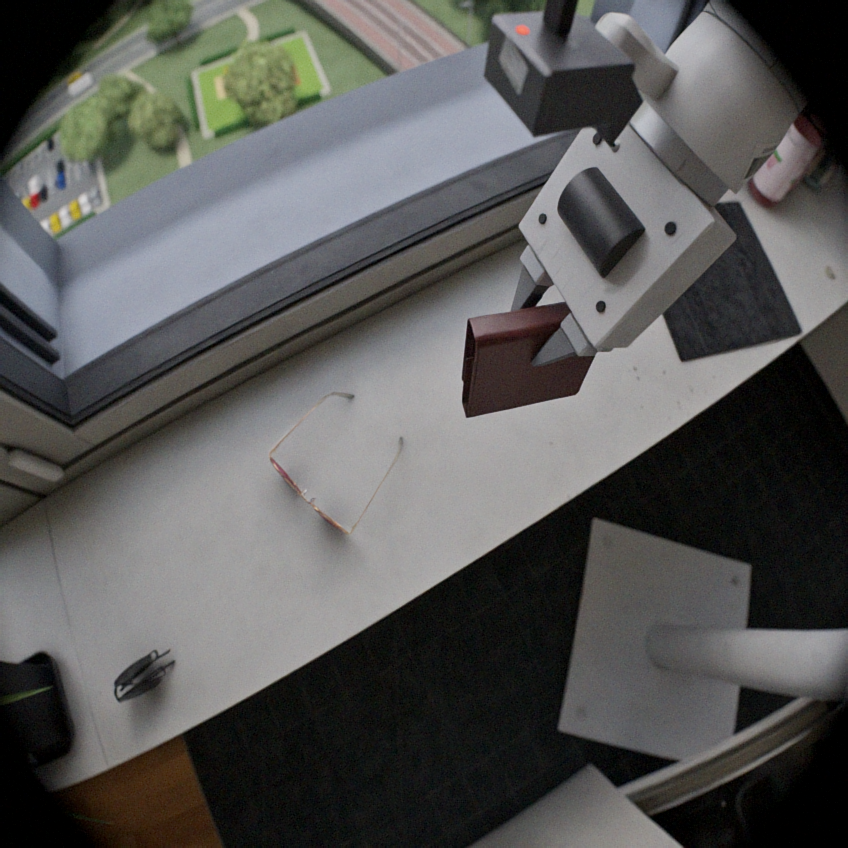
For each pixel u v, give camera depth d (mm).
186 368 515
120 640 499
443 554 530
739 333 612
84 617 505
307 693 1101
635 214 228
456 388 592
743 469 1264
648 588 1159
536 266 300
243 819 1008
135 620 506
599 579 1168
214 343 518
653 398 587
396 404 585
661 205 216
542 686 1104
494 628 1146
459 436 572
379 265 553
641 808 839
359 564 527
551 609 1159
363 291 573
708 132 184
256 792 1029
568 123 151
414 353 607
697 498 1241
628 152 226
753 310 624
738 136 180
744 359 604
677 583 1161
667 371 598
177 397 548
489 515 543
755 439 1291
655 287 227
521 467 560
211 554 530
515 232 639
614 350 607
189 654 496
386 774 1046
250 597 516
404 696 1100
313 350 609
